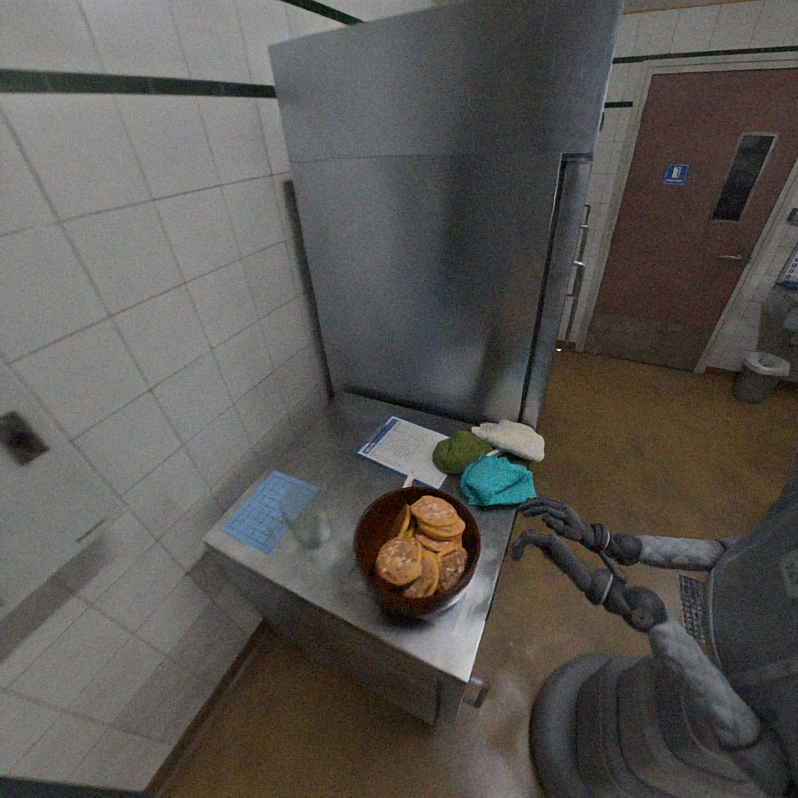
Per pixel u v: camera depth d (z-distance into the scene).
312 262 1.192
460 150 0.813
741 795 0.657
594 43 0.607
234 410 1.121
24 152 0.543
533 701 1.270
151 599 0.963
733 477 2.014
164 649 1.035
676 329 2.757
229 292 1.004
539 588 1.613
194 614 1.125
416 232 0.979
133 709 0.967
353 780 1.123
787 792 0.411
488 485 0.976
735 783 0.672
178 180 0.791
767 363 2.480
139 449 0.854
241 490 1.223
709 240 2.337
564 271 0.873
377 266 1.095
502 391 1.161
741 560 0.607
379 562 0.760
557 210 0.812
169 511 0.969
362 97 0.831
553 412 2.600
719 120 1.978
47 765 0.768
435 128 0.807
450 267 0.997
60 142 0.582
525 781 1.094
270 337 1.198
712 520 1.806
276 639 1.499
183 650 1.108
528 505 0.766
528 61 0.664
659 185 2.293
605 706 0.919
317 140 0.941
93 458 0.757
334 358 1.415
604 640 1.414
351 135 0.896
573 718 1.093
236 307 1.039
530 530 0.727
